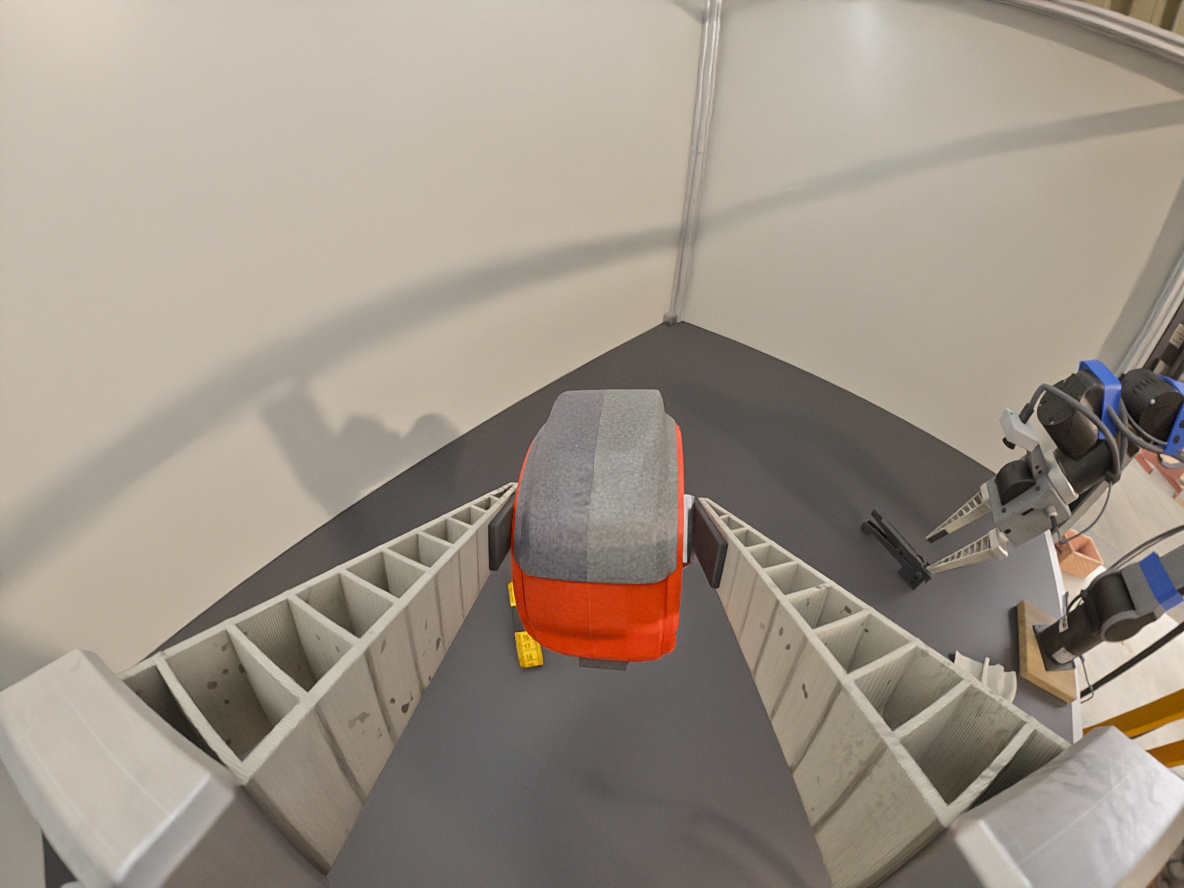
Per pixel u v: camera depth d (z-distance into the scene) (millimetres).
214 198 177
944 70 284
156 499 220
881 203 516
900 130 410
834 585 54
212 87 120
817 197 594
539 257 532
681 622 369
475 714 284
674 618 84
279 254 255
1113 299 250
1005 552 246
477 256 447
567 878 175
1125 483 1708
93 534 158
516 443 571
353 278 332
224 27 94
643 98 499
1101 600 185
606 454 90
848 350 718
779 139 571
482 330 517
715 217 761
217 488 283
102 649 161
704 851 192
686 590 399
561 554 83
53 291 86
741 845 192
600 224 596
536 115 387
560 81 376
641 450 90
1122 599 155
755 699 301
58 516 122
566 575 82
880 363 679
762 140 593
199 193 163
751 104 557
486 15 250
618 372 742
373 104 241
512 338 572
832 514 486
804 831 192
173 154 127
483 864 177
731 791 233
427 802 212
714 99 594
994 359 490
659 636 85
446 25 231
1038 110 208
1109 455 145
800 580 62
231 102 141
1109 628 157
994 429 539
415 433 502
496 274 487
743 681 317
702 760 259
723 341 889
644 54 438
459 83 290
